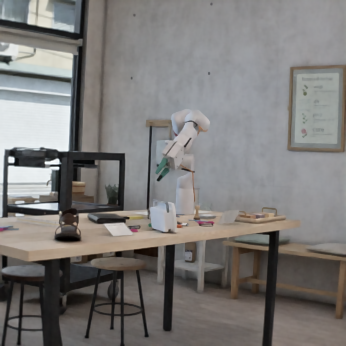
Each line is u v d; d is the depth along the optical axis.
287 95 4.875
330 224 4.636
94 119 6.159
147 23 5.819
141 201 5.859
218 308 4.448
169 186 5.643
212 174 5.341
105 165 6.165
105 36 6.178
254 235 4.795
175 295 4.820
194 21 5.464
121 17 6.038
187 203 3.539
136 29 5.909
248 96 5.109
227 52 5.240
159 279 5.197
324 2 4.653
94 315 4.109
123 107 6.011
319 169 4.698
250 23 5.091
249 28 5.098
